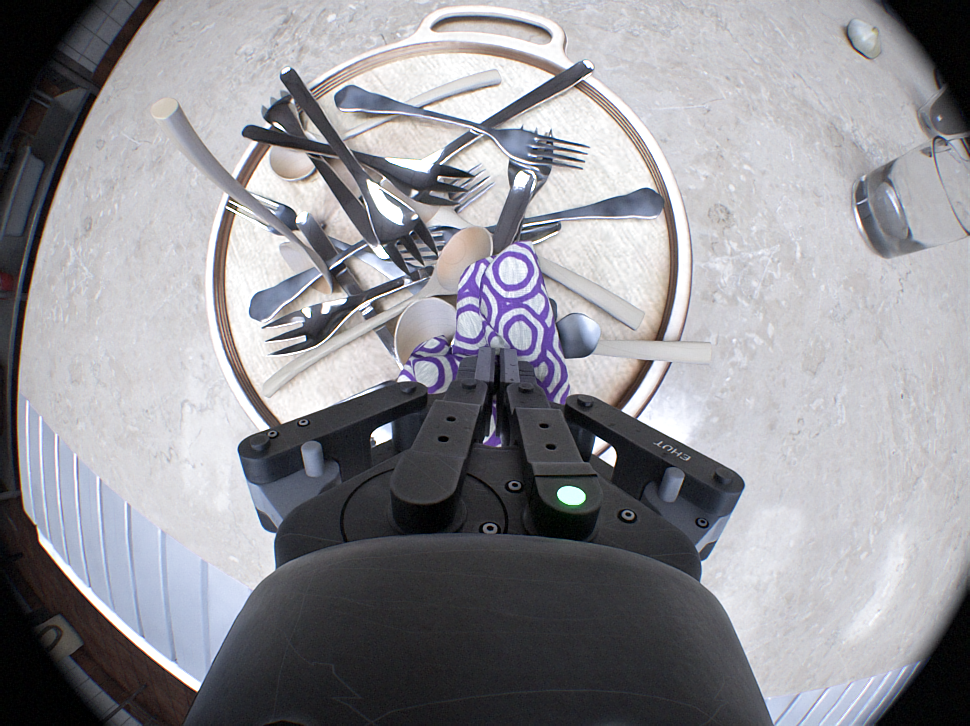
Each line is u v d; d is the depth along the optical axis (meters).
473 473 0.083
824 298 0.216
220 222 0.220
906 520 0.207
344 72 0.220
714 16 0.219
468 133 0.211
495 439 0.169
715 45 0.219
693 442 0.221
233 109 0.239
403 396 0.112
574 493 0.065
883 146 0.209
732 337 0.220
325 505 0.068
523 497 0.076
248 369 0.231
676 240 0.207
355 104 0.205
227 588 0.240
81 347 0.248
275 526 0.083
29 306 0.257
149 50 0.250
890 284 0.211
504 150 0.216
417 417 0.114
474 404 0.101
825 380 0.215
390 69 0.228
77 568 0.255
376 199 0.201
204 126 0.241
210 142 0.240
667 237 0.218
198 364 0.238
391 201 0.202
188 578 0.242
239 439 0.236
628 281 0.219
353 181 0.228
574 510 0.061
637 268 0.219
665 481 0.084
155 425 0.241
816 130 0.215
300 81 0.199
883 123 0.209
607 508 0.074
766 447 0.218
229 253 0.233
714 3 0.219
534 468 0.072
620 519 0.070
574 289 0.201
